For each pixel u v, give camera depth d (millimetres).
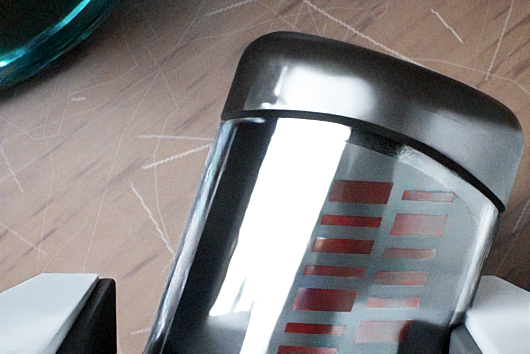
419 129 116
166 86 200
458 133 117
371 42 201
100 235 200
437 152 117
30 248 200
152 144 200
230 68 200
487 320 121
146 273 199
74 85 200
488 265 200
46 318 120
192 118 200
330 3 201
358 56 118
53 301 129
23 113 200
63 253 200
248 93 122
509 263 200
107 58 200
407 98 116
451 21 201
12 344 109
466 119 117
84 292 134
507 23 201
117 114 200
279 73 119
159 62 200
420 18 201
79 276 143
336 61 117
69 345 115
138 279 199
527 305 128
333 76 117
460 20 201
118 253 200
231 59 200
